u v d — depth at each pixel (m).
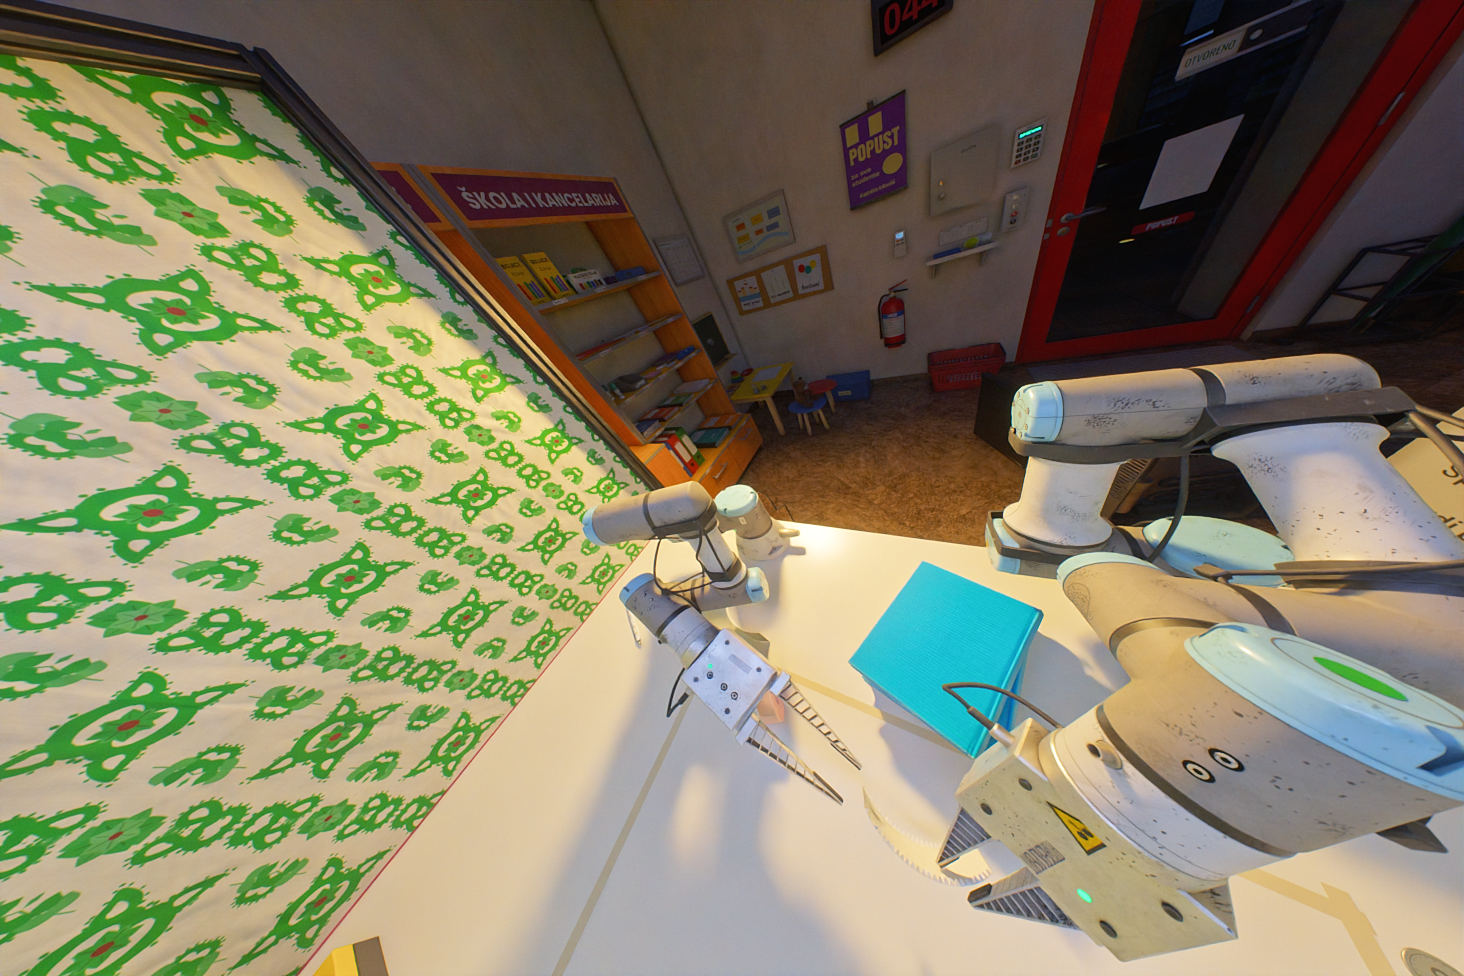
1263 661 0.127
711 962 0.306
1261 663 0.127
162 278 0.313
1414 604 0.158
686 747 0.455
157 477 0.313
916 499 1.565
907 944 0.282
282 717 0.376
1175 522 0.287
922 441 1.920
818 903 0.314
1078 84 1.358
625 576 0.785
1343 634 0.159
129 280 0.301
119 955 0.301
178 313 0.320
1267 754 0.123
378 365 0.437
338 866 0.414
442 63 1.105
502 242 1.249
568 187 1.188
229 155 0.342
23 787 0.268
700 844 0.372
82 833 0.287
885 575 0.574
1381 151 1.232
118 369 0.297
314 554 0.394
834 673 0.472
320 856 0.401
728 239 2.264
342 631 0.414
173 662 0.321
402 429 0.458
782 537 0.690
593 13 1.625
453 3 1.133
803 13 1.428
